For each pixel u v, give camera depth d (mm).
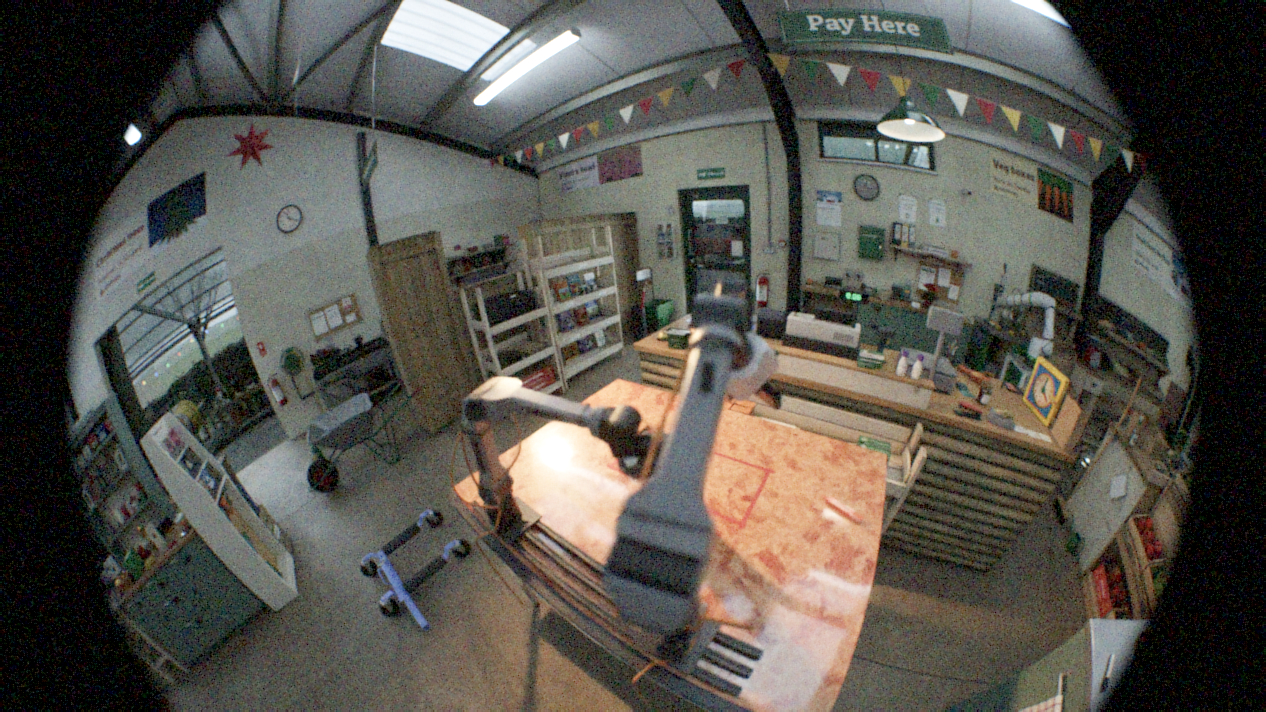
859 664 858
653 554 245
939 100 1264
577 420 522
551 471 1009
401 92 2244
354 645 966
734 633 510
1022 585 691
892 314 2627
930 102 1008
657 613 242
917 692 603
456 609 1317
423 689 871
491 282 3011
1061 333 1356
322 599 1156
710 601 585
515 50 2032
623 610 264
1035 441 646
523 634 1227
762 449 1004
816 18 728
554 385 3222
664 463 277
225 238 1443
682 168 3713
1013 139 931
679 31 1704
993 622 652
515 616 1315
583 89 2800
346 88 1708
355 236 3124
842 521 700
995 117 909
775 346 1397
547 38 1842
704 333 328
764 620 522
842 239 2981
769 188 3211
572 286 3496
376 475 2309
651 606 241
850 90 1835
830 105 2192
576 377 3684
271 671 530
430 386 2740
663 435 511
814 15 720
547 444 1139
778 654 449
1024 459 709
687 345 1760
